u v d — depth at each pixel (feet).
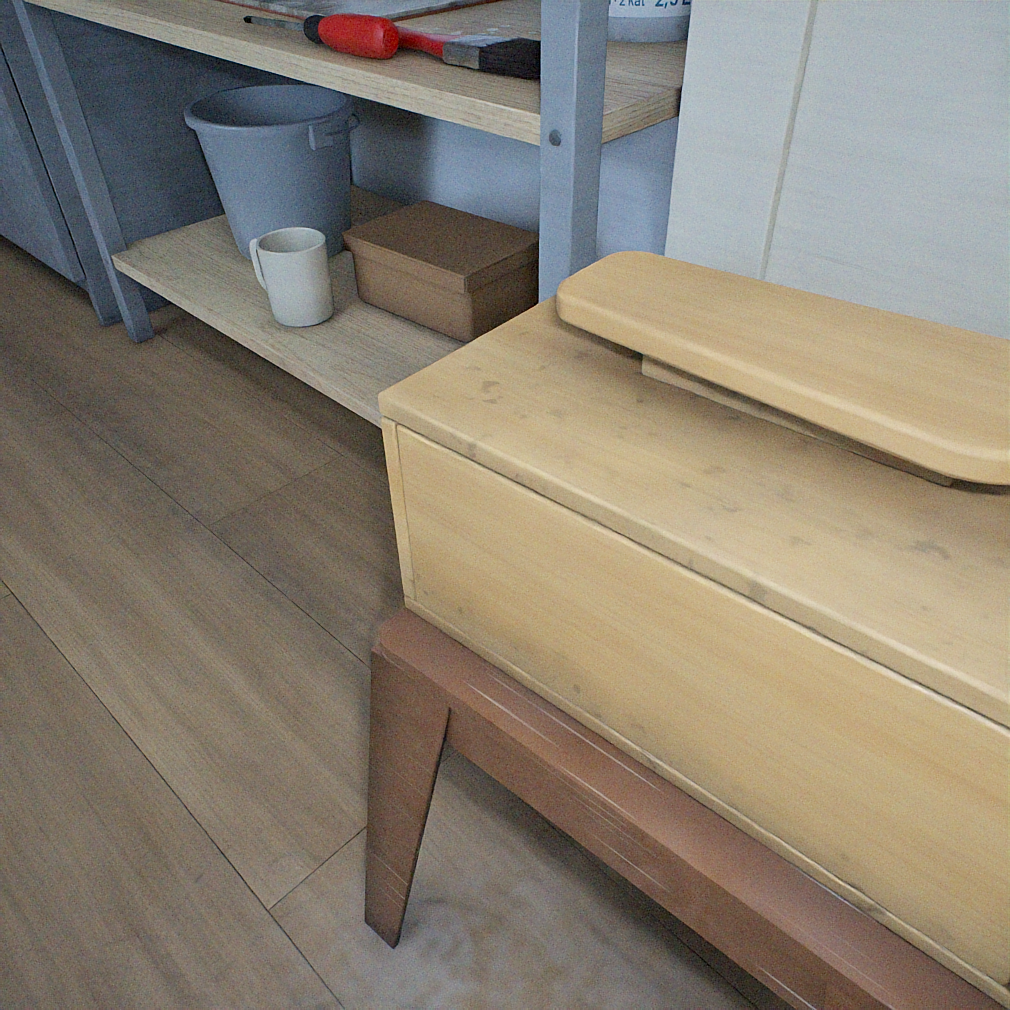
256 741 2.433
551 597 1.155
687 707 1.076
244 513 3.240
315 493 3.328
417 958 1.964
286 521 3.197
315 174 3.675
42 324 4.506
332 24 2.295
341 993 1.912
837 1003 1.028
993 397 0.930
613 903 2.051
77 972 1.966
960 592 0.866
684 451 1.068
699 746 1.100
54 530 3.187
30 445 3.629
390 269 3.358
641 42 2.355
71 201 4.095
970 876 0.900
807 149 1.541
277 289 3.329
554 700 1.285
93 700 2.564
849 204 1.533
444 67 2.183
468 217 3.531
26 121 3.834
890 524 0.950
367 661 2.654
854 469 1.030
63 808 2.287
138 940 2.015
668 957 1.955
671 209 1.770
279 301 3.365
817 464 1.040
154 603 2.875
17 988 1.945
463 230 3.421
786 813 1.050
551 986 1.912
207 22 2.699
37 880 2.136
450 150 4.161
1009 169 1.337
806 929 1.034
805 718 0.945
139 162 4.238
